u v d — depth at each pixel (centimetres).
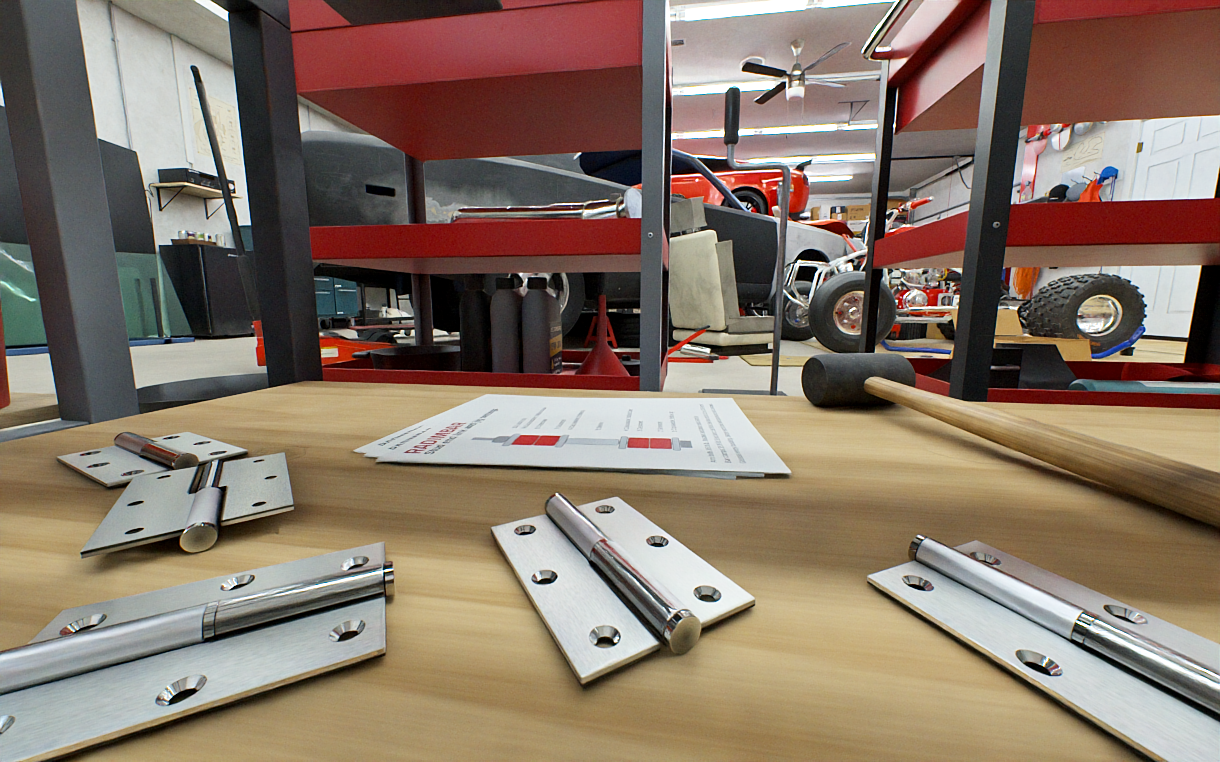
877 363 46.6
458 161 219.8
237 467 27.2
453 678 13.3
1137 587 17.6
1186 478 22.4
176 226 411.6
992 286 67.9
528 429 38.2
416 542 20.8
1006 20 63.0
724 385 178.8
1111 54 70.5
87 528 22.1
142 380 188.6
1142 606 16.5
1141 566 19.0
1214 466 30.8
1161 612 16.2
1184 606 16.5
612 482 27.9
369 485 27.4
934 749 11.2
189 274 394.1
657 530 21.0
